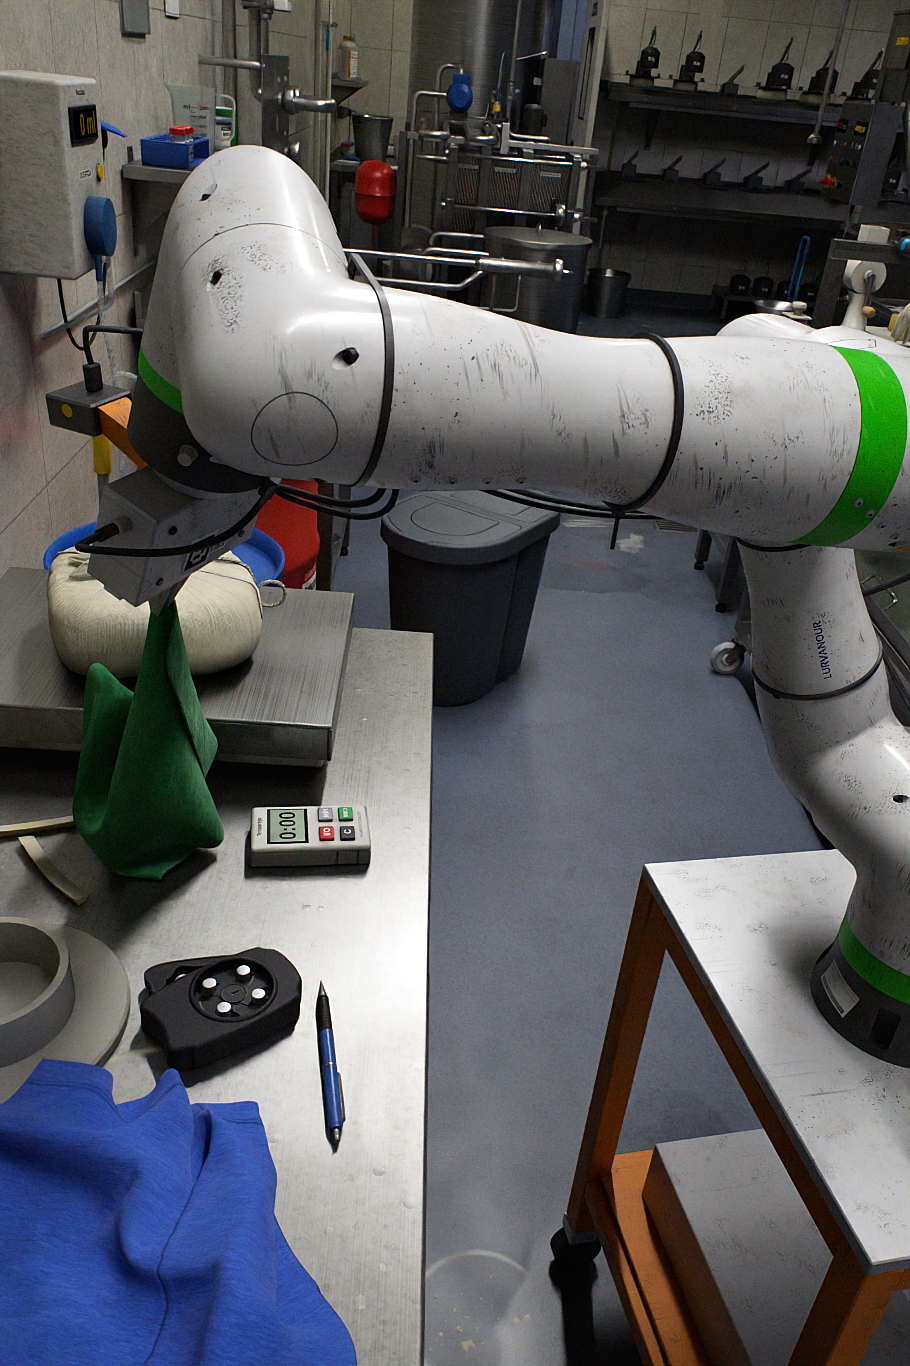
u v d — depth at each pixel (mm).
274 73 3306
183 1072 743
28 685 1024
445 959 2056
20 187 1671
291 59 4982
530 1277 1532
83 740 935
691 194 7633
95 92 1779
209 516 753
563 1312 1494
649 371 593
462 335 547
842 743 1021
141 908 878
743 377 605
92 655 1014
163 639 837
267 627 1172
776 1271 1233
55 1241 624
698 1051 1917
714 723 2924
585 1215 1479
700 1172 1335
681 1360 1238
